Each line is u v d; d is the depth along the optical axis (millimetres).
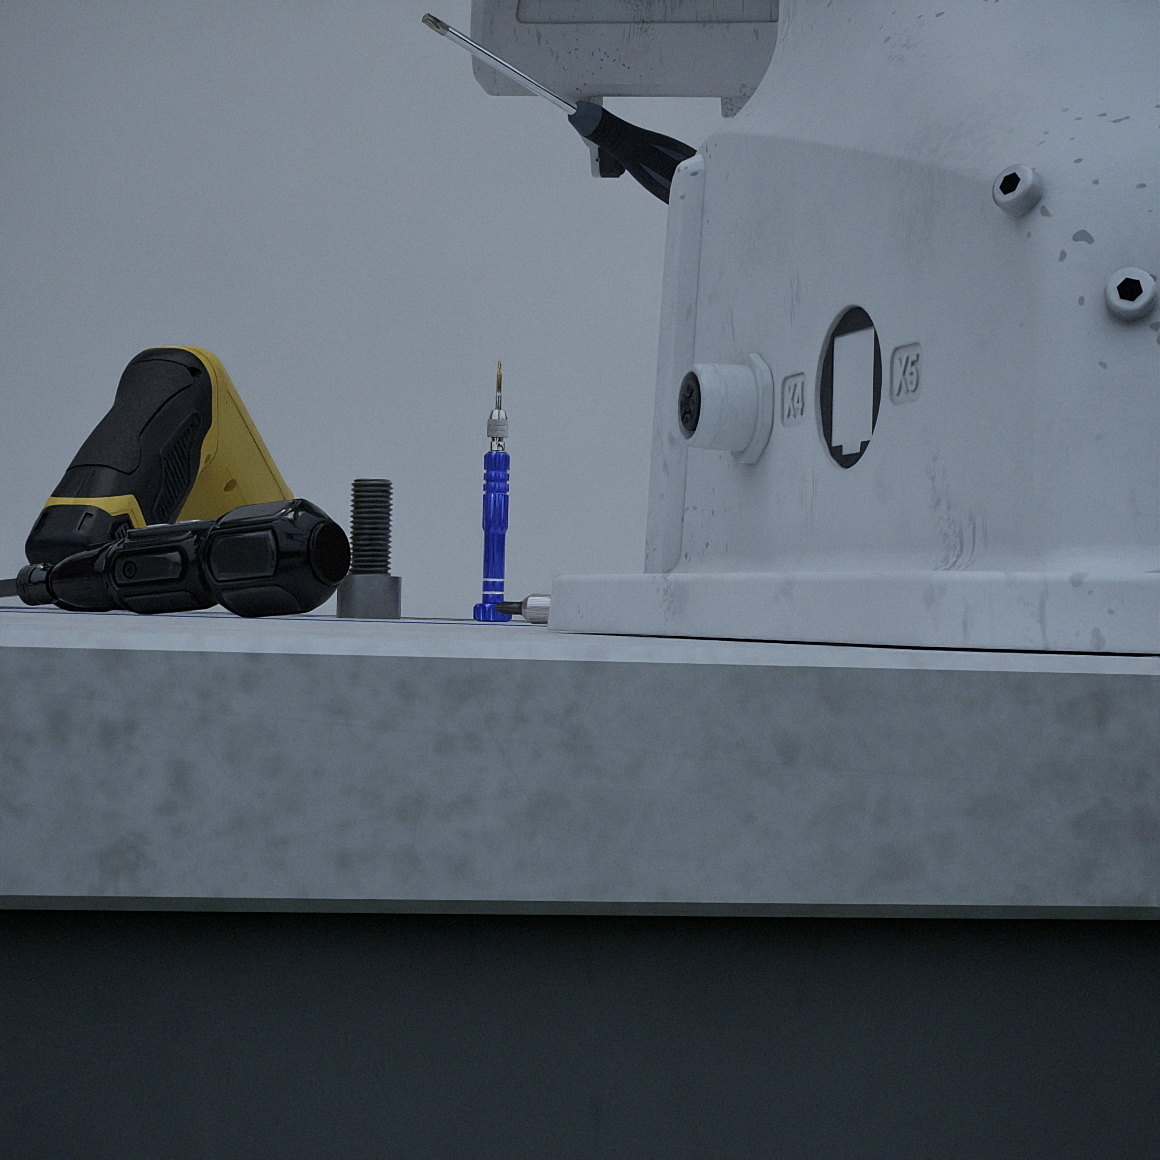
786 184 341
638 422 1522
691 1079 214
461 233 1508
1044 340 261
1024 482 264
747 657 206
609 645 205
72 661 197
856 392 315
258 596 728
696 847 204
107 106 1477
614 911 204
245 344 1487
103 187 1476
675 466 382
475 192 1510
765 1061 215
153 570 751
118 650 197
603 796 203
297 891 199
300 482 1491
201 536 746
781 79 364
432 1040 210
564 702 203
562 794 202
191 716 198
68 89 1474
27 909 197
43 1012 206
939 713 207
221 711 198
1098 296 257
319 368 1494
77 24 1476
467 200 1509
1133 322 255
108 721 197
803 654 207
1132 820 210
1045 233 263
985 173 277
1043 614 234
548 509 1513
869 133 313
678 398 353
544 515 1513
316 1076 209
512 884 202
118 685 197
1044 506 259
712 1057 214
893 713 207
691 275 379
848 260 316
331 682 200
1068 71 285
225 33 1489
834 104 331
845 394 318
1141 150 263
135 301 1478
